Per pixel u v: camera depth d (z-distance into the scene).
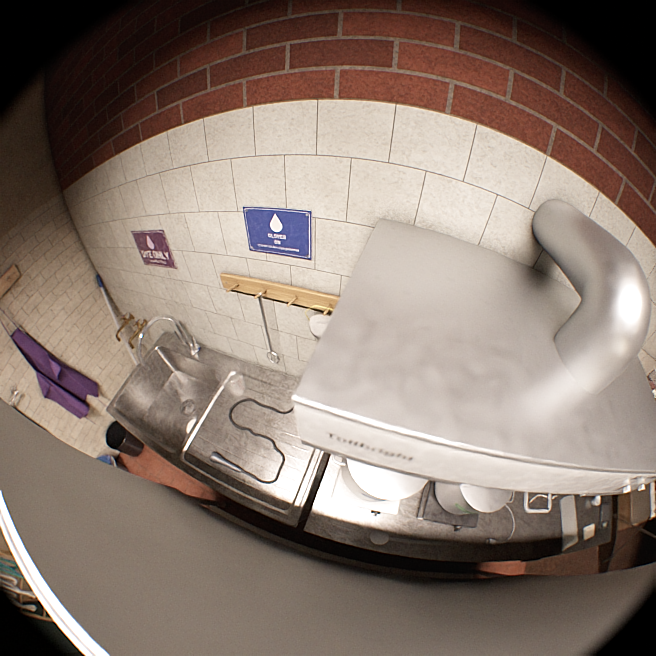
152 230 0.671
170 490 0.777
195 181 0.494
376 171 0.386
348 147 0.362
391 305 0.267
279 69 0.242
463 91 0.201
